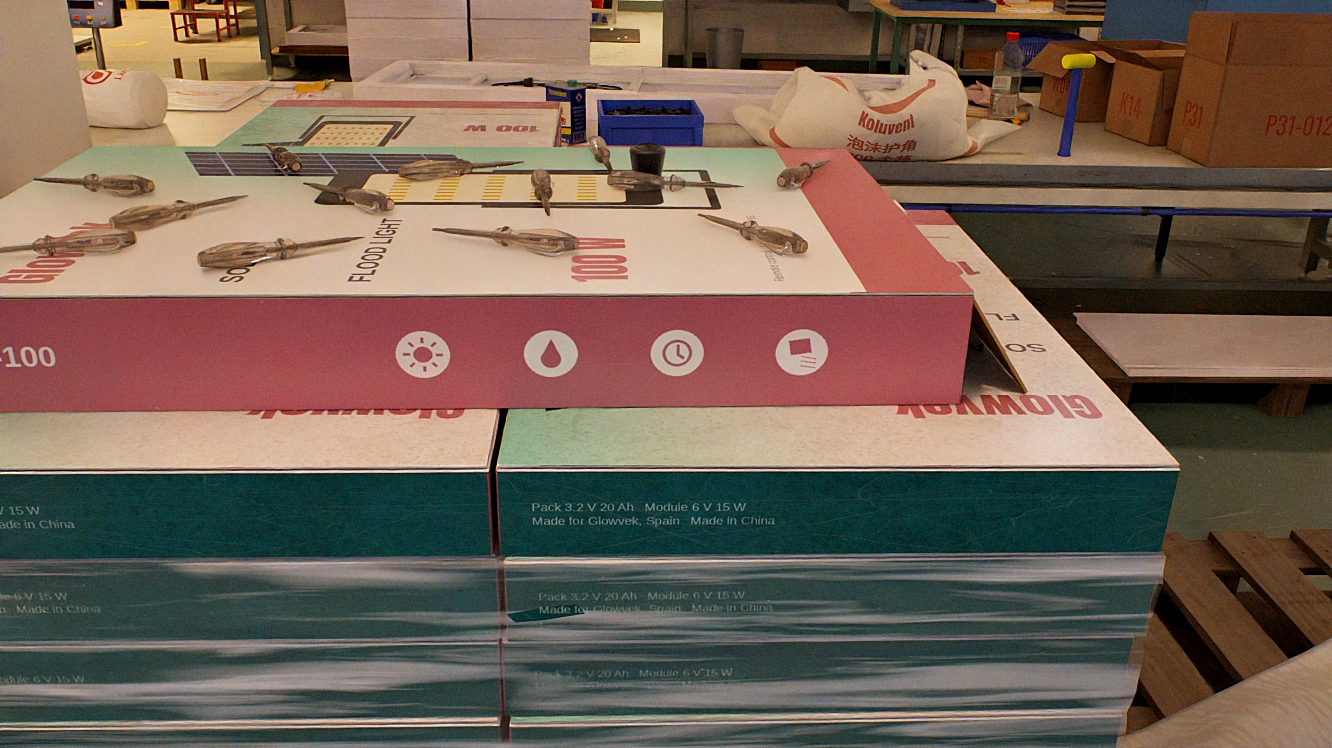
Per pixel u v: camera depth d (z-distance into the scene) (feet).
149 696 2.993
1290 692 5.468
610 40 34.382
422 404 3.036
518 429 2.950
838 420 3.036
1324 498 9.931
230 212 3.533
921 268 3.170
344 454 2.807
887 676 3.105
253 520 2.800
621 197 3.777
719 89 13.485
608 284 2.996
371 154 4.257
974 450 2.895
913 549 2.919
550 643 3.016
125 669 2.987
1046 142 11.862
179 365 2.948
